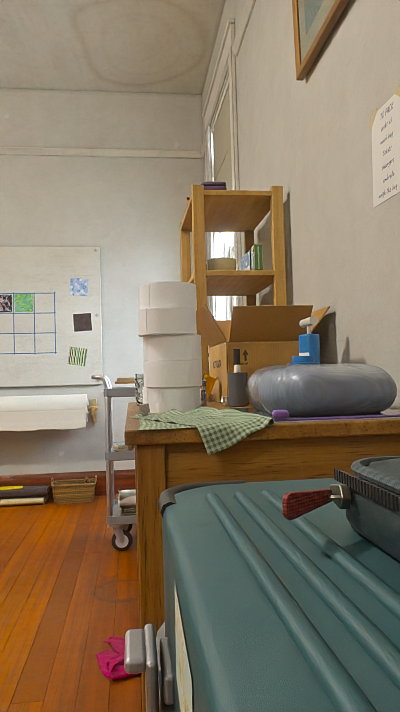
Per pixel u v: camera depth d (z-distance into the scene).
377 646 0.153
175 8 3.166
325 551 0.241
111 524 2.620
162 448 0.874
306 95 1.760
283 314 1.474
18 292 3.903
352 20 1.394
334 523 0.288
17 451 3.890
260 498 0.351
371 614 0.179
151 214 4.068
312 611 0.183
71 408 3.705
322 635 0.166
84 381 3.933
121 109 4.071
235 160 2.846
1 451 3.878
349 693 0.130
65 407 3.701
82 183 4.017
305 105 1.772
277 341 1.526
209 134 3.769
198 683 0.162
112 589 2.175
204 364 1.903
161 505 0.347
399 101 1.162
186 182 4.108
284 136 2.015
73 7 3.133
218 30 3.358
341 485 0.263
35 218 3.967
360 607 0.185
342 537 0.263
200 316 1.648
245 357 1.512
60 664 1.613
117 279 4.020
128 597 2.092
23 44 3.465
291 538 0.264
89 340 3.948
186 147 4.118
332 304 1.577
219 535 0.272
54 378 3.909
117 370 3.995
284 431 0.885
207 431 0.857
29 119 3.990
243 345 1.512
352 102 1.405
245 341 1.514
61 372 3.916
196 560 0.236
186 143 4.119
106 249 4.019
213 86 3.451
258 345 1.518
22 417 3.661
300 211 1.849
